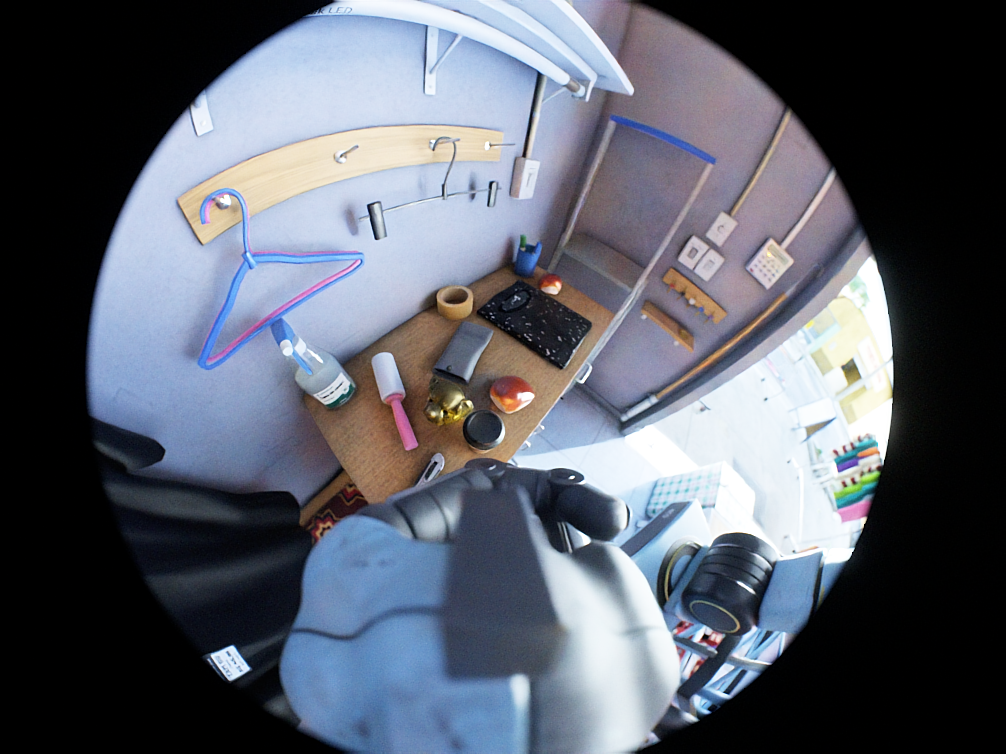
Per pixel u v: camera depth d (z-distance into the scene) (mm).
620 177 574
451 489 80
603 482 1183
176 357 135
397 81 139
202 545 112
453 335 527
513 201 532
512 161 412
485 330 547
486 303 592
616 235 750
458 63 152
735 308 547
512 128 329
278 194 154
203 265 127
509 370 503
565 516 81
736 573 121
